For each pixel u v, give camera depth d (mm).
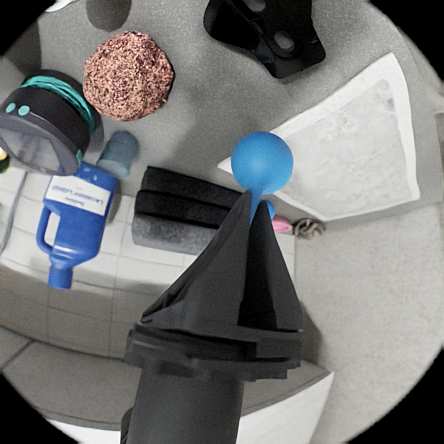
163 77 126
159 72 120
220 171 343
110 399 218
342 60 104
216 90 173
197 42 118
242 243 82
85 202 329
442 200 251
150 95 129
